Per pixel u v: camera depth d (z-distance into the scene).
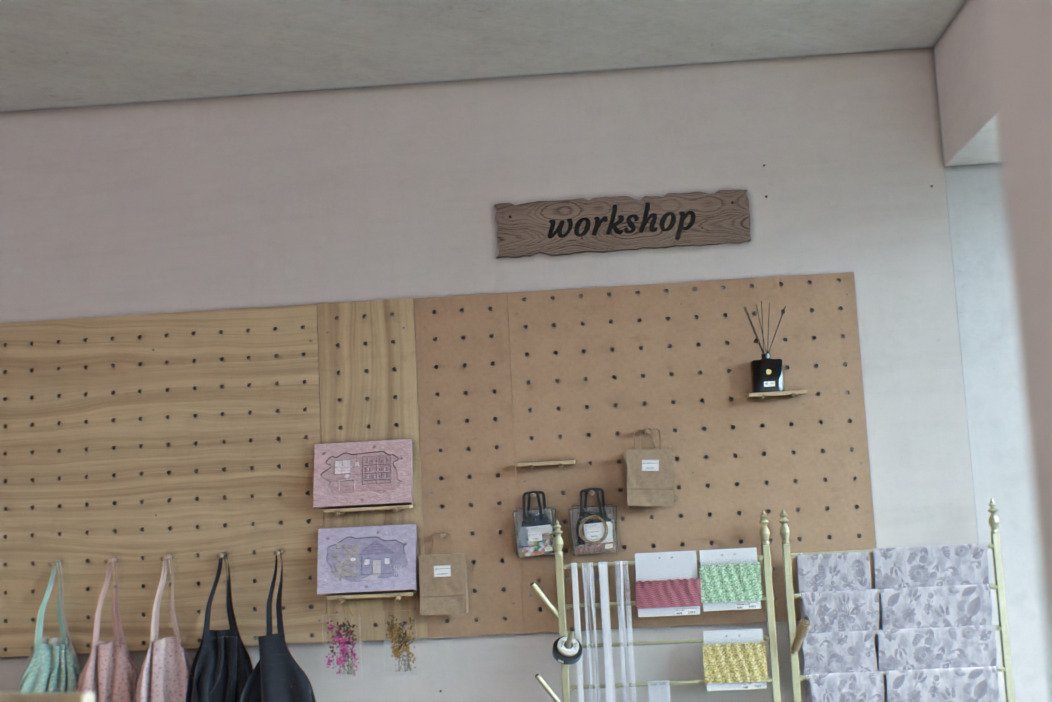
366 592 4.694
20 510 4.883
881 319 4.808
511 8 4.326
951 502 4.714
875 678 4.524
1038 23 0.749
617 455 4.770
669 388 4.788
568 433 4.791
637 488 4.647
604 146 4.949
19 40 4.385
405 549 4.723
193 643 4.785
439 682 4.751
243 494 4.838
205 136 5.051
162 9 4.186
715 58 4.913
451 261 4.933
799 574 4.590
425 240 4.949
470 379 4.837
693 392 4.780
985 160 4.797
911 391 4.770
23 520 4.878
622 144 4.945
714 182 4.906
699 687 4.692
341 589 4.690
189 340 4.920
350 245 4.964
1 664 4.857
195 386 4.906
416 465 4.811
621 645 4.593
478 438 4.809
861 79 4.918
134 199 5.038
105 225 5.033
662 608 4.597
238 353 4.903
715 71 4.957
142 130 5.069
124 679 4.716
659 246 4.866
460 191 4.963
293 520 4.815
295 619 4.772
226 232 5.000
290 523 4.815
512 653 4.747
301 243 4.977
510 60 4.821
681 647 4.713
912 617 4.550
